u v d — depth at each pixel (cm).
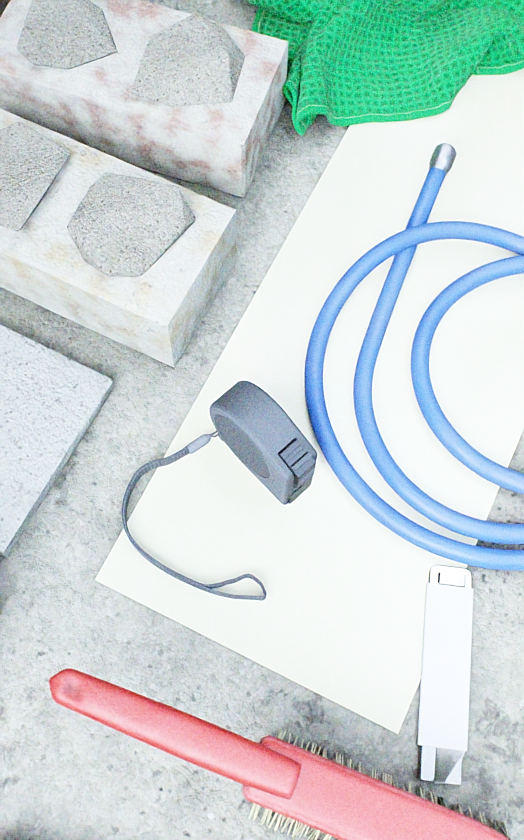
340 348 67.0
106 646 59.0
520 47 74.7
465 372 66.4
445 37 76.5
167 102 66.6
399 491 61.9
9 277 65.7
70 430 63.0
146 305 60.8
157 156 70.5
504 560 60.1
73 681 51.2
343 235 70.5
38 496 61.2
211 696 58.0
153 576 60.6
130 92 67.3
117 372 66.1
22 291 66.9
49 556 61.1
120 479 63.2
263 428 57.4
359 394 64.3
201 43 67.4
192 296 62.6
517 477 61.9
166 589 60.3
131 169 64.8
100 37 68.7
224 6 79.1
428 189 70.4
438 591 60.1
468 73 74.3
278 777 49.8
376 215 71.3
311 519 62.2
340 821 49.7
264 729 57.3
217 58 66.8
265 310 68.1
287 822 55.4
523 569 60.4
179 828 55.1
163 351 64.3
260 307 68.1
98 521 62.0
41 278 63.3
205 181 71.3
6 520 60.6
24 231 62.8
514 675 58.7
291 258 69.7
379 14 75.6
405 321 67.9
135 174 64.6
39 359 64.9
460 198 72.0
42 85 67.5
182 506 62.4
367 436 63.2
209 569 60.8
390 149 73.6
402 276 67.9
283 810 50.1
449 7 78.7
